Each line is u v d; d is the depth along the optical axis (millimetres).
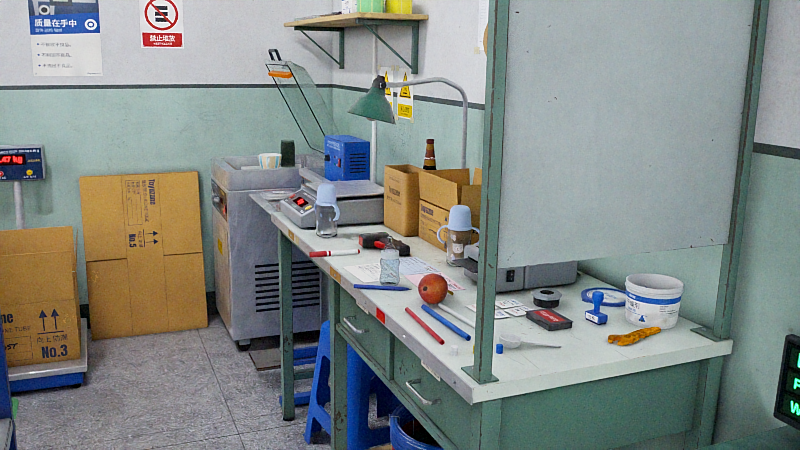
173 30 3479
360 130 3482
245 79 3661
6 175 3204
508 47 1149
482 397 1254
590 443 1407
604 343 1443
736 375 1480
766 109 1369
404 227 2257
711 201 1386
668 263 1643
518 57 1160
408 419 2127
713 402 1485
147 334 3566
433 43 2685
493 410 1269
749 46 1342
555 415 1357
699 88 1316
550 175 1231
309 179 3024
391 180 2324
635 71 1253
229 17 3567
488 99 1155
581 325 1539
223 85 3626
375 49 3205
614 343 1443
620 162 1282
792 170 1326
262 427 2697
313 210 2333
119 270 3502
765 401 1416
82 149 3437
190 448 2539
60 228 3279
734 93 1351
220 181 3319
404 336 1502
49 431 2624
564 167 1238
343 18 2745
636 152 1291
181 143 3607
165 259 3582
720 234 1414
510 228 1223
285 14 3668
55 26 3279
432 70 2709
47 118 3350
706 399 1474
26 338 2906
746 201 1406
